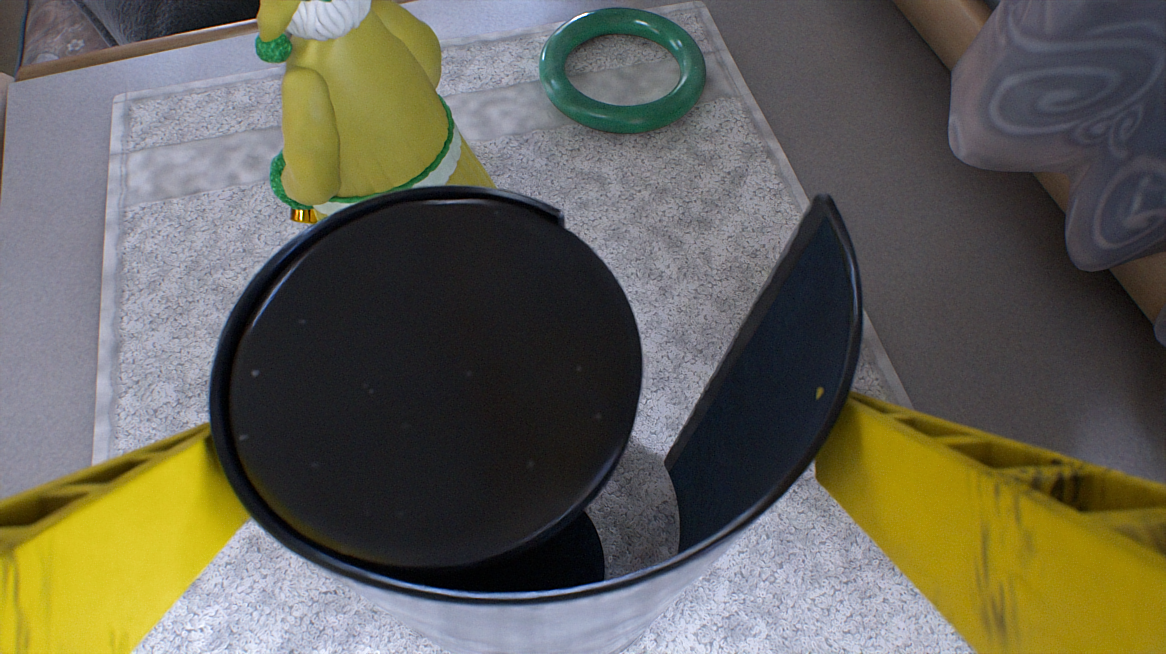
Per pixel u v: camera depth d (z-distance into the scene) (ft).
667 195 1.106
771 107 1.224
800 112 1.221
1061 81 0.832
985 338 1.021
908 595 0.834
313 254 0.382
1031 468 0.256
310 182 0.732
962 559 0.263
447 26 1.294
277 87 1.187
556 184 1.108
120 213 1.055
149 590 0.282
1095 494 0.249
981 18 1.182
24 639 0.214
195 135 1.132
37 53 2.804
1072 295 1.062
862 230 1.105
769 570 0.843
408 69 0.763
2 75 1.210
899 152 1.186
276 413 0.338
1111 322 1.041
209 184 1.086
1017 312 1.044
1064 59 0.804
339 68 0.696
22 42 2.932
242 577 0.818
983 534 0.249
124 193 1.072
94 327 0.980
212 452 0.342
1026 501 0.226
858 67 1.280
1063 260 1.092
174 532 0.304
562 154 1.138
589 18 1.229
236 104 1.166
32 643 0.217
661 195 1.105
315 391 0.344
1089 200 0.897
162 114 1.151
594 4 1.336
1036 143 0.930
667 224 1.079
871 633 0.813
